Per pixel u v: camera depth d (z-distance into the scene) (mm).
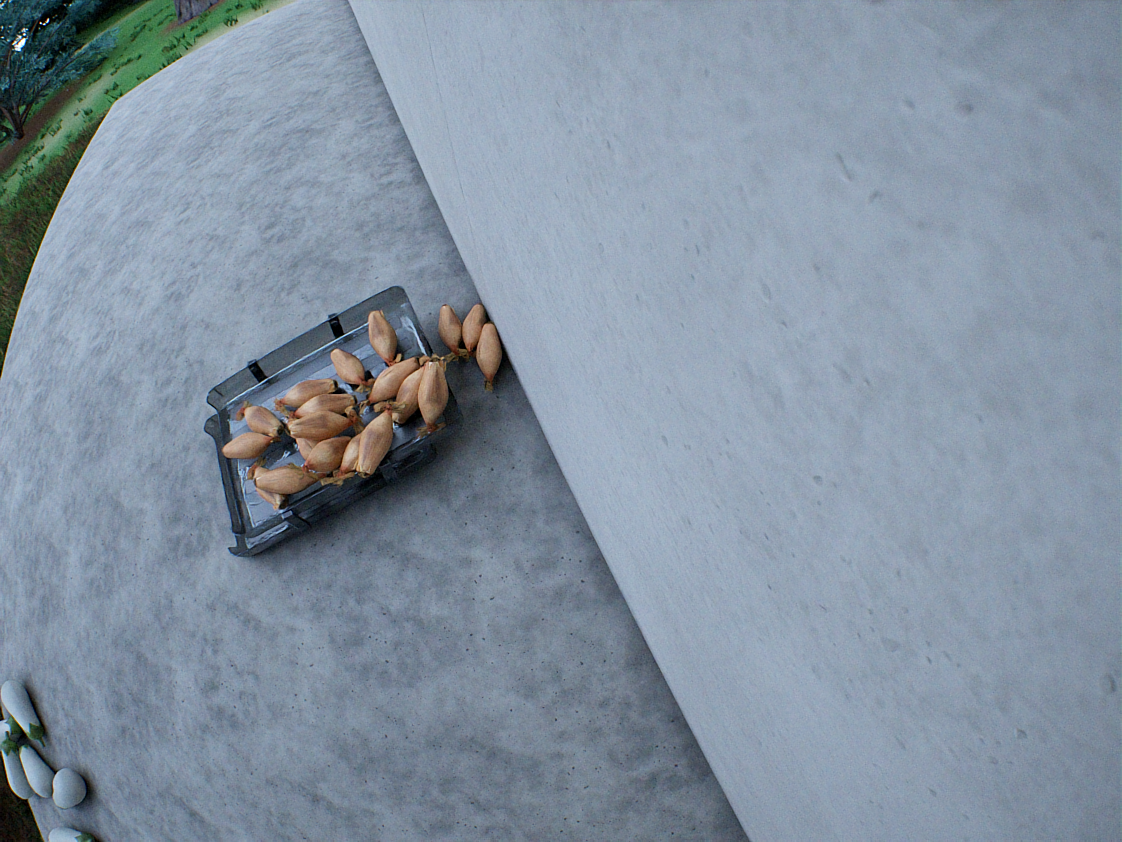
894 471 68
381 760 476
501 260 384
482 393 690
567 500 625
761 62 57
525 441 659
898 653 78
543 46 123
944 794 62
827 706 119
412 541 602
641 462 230
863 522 81
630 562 396
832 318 71
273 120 1061
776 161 66
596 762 483
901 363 59
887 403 65
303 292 777
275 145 998
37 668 442
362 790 454
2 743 285
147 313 780
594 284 185
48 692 426
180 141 1093
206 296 787
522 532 608
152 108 1293
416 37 319
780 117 60
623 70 93
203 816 395
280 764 458
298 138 1000
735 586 168
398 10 348
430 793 459
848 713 106
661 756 483
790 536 113
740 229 85
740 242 87
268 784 441
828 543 96
